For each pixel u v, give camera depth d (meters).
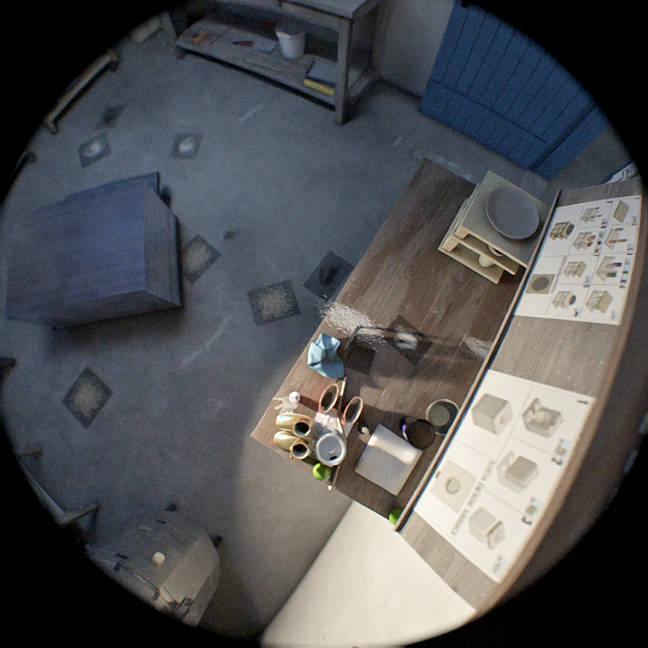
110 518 1.629
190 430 1.747
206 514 1.653
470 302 1.088
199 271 1.937
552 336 0.693
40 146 2.166
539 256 0.852
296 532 1.641
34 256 1.451
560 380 0.622
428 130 2.166
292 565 1.601
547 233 0.871
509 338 0.791
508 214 0.926
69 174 2.093
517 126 1.830
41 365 1.807
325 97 2.004
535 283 0.815
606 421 0.339
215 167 2.090
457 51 1.618
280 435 0.974
